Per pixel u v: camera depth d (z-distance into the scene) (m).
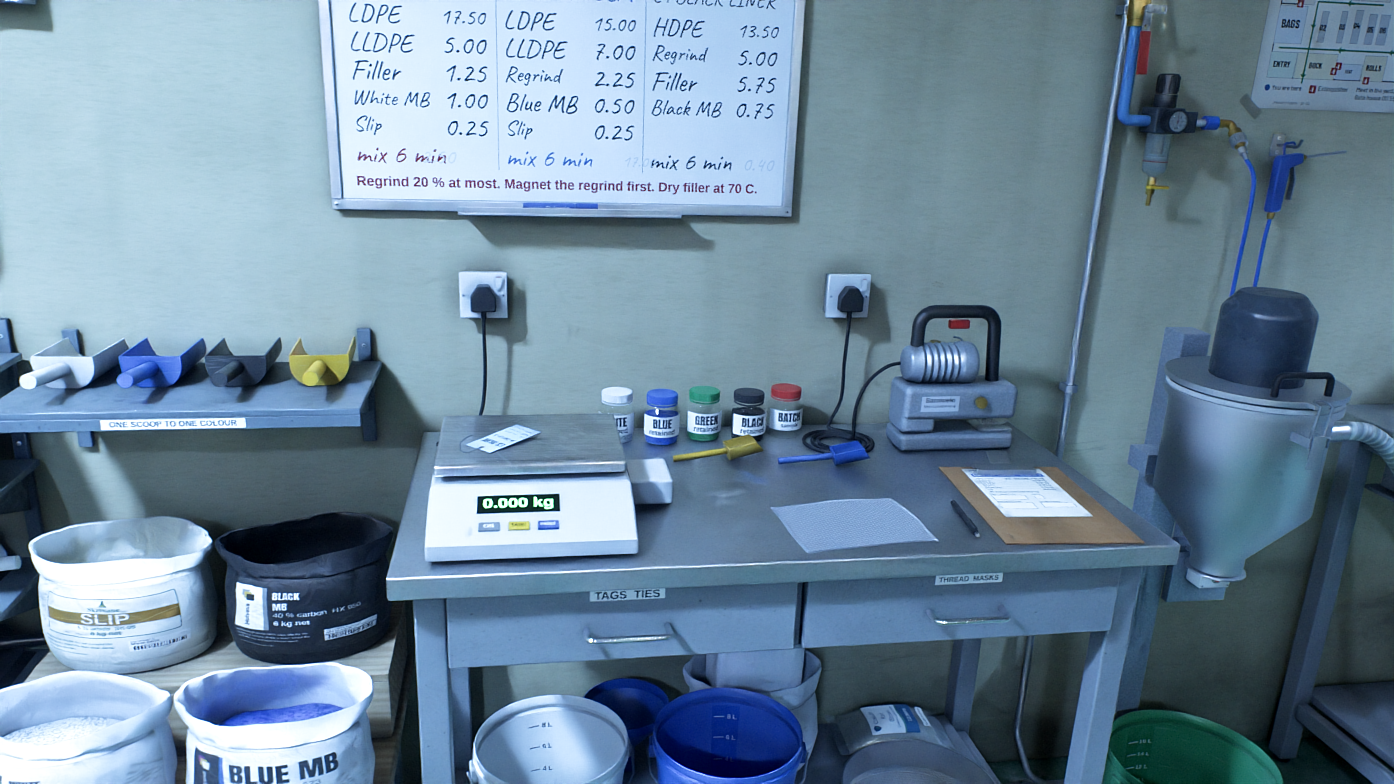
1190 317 2.176
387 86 1.765
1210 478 1.739
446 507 1.478
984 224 2.035
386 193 1.818
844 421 2.115
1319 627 2.381
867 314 2.010
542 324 1.949
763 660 1.989
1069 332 2.139
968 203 2.017
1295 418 1.652
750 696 1.925
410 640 2.102
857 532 1.588
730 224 1.950
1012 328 2.114
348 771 1.580
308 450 1.947
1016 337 2.122
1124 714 2.178
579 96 1.823
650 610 1.501
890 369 2.097
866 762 2.080
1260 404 1.656
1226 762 2.063
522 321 1.940
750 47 1.846
